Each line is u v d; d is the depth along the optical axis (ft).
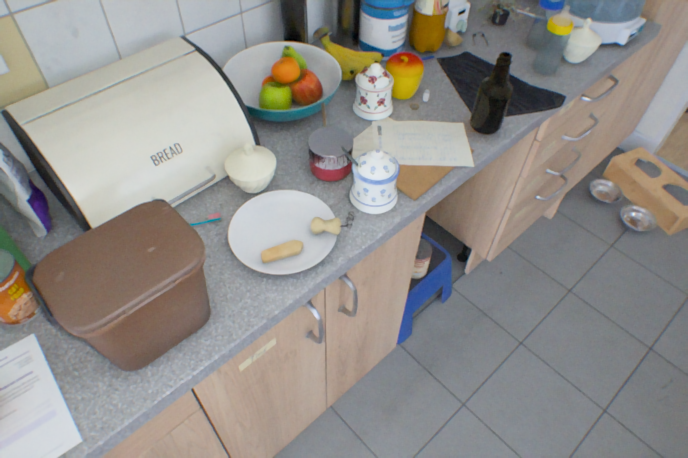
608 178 7.649
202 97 3.132
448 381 5.590
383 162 3.000
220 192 3.285
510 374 5.655
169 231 2.307
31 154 2.832
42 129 2.767
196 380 2.544
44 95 2.932
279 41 4.223
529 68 4.279
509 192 5.194
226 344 2.596
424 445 5.147
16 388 2.423
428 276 5.619
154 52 3.243
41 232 3.043
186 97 3.092
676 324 6.100
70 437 2.282
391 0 3.919
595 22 4.361
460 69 4.230
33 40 2.922
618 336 5.983
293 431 4.550
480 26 4.716
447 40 4.393
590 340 5.943
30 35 2.895
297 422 4.474
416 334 5.954
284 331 3.164
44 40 2.963
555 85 4.126
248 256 2.910
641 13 4.889
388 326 4.680
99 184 2.812
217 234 3.060
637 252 6.800
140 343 2.329
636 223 7.125
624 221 6.972
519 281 6.464
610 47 4.523
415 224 3.641
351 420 5.297
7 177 2.693
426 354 5.793
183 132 3.057
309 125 3.739
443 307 6.197
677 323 6.109
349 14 4.196
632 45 4.552
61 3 2.910
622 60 4.534
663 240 6.943
